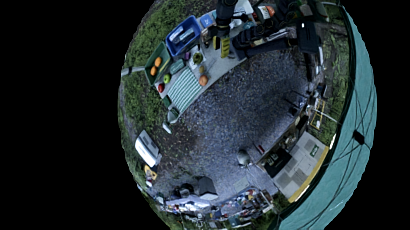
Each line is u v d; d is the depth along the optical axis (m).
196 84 0.626
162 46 0.304
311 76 2.605
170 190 1.264
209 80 0.680
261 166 1.582
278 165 1.385
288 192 2.276
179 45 0.430
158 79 0.384
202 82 0.593
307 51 0.174
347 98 0.919
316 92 1.782
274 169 1.367
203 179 1.762
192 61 0.550
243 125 1.956
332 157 1.067
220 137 1.754
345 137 0.867
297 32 0.163
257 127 2.196
